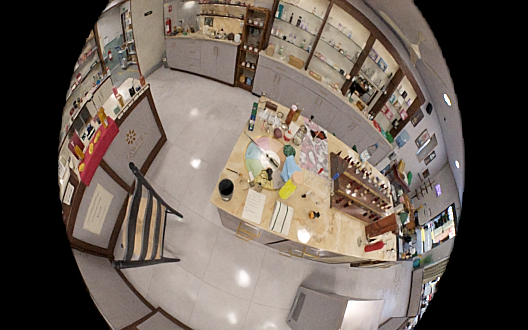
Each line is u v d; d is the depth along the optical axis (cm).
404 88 135.4
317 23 152.4
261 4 155.0
